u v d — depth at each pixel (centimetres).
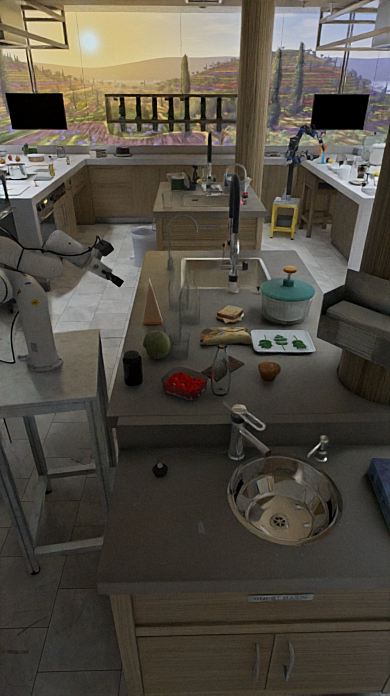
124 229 628.9
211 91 598.2
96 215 642.0
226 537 111.6
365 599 114.1
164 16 553.9
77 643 162.9
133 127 618.8
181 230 370.9
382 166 120.4
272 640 121.7
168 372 157.8
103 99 599.9
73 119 611.7
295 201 575.4
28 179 466.1
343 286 134.0
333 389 149.3
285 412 138.8
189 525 114.6
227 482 127.0
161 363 162.9
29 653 160.0
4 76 583.1
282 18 558.0
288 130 625.8
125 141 627.9
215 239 375.8
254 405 141.7
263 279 247.2
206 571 103.8
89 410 145.6
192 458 135.1
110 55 573.9
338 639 122.4
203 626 117.3
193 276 265.7
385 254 123.2
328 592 111.9
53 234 148.8
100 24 556.5
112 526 114.2
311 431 136.8
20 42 421.9
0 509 214.2
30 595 178.2
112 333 366.0
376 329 120.5
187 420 135.4
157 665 127.7
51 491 223.6
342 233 529.2
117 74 585.1
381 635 121.8
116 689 150.6
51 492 223.2
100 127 617.7
